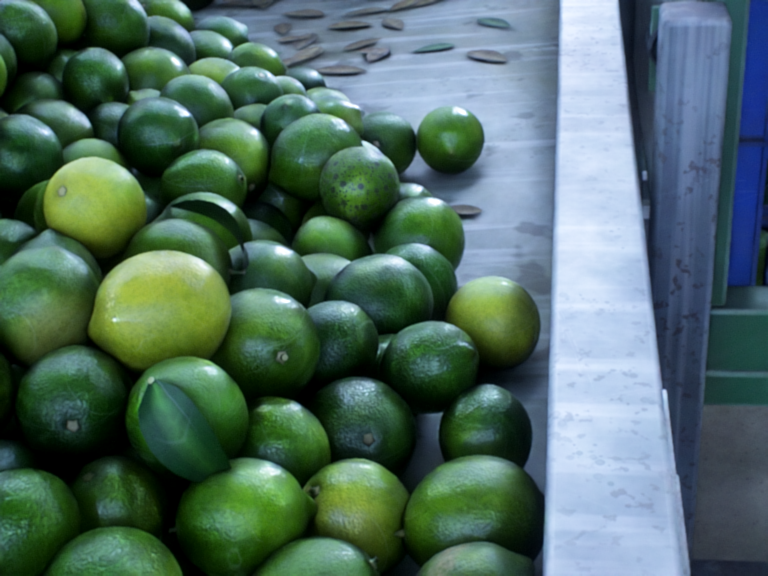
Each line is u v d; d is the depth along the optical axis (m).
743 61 0.803
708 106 0.769
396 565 0.575
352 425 0.601
